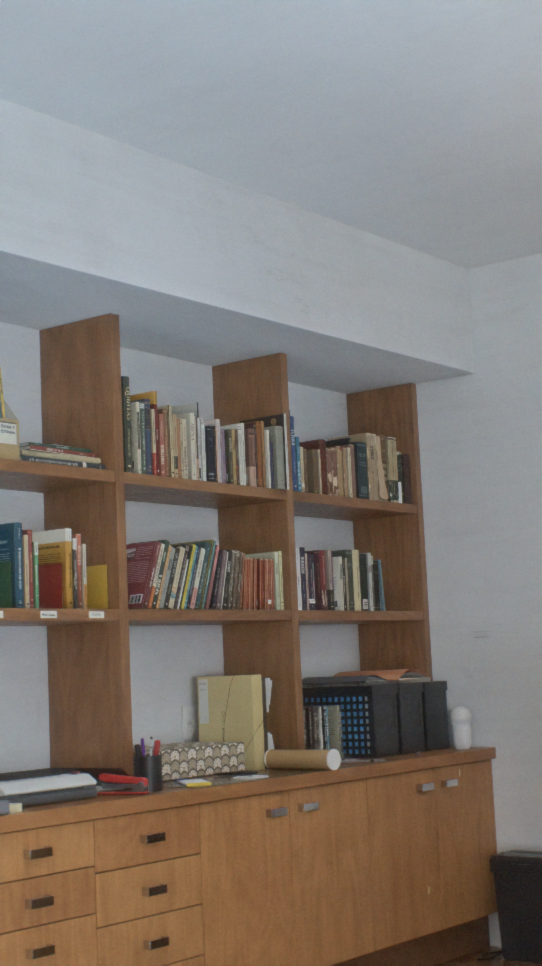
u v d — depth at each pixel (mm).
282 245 4839
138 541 4993
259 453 5076
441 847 5255
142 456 4602
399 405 5918
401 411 5911
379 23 3549
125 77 3803
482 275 5779
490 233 5341
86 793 4031
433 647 5793
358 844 4858
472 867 5405
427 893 5151
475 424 5750
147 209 4323
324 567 5305
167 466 4689
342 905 4752
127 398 4576
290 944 4520
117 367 4540
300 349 5195
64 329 4660
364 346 5192
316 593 5250
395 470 5748
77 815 3850
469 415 5769
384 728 5319
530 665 5534
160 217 4365
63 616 4249
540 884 5200
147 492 4769
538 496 5564
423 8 3479
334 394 6017
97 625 4482
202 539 5259
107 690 4438
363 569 5494
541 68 3864
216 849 4298
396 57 3753
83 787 4029
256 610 4957
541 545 5541
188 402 5281
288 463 5184
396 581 5868
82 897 3859
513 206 5034
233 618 4856
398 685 5420
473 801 5462
